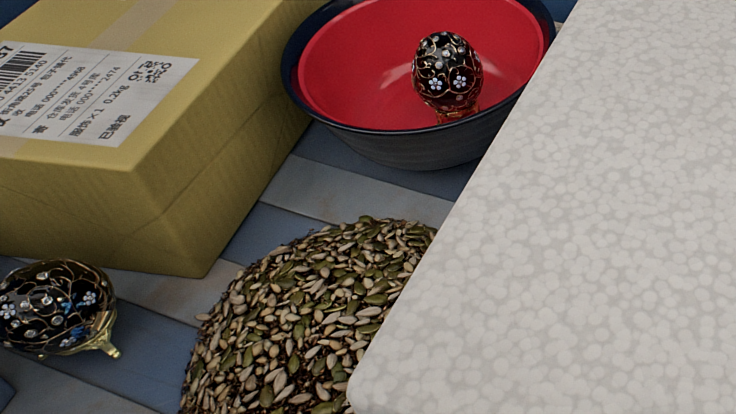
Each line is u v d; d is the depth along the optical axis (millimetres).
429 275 239
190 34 465
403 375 214
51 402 388
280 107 508
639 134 291
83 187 394
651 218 259
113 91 423
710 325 228
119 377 402
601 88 311
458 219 257
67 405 387
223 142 451
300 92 458
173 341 419
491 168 275
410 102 544
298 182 506
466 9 562
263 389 369
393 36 557
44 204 410
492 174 273
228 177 459
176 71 438
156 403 392
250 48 468
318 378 373
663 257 247
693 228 256
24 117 406
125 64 442
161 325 426
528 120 295
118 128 401
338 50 524
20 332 360
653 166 278
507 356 219
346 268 425
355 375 214
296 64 479
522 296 234
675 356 220
